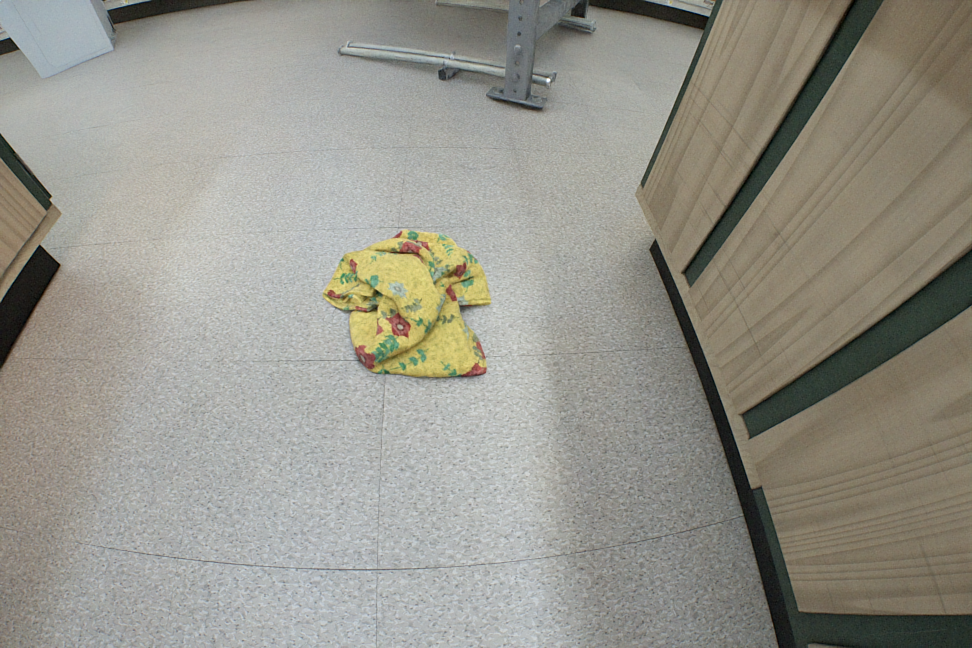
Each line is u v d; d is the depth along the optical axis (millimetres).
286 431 521
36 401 475
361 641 384
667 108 1264
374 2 1758
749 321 436
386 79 1180
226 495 457
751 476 429
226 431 508
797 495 345
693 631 409
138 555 390
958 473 187
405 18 1598
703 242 532
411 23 1555
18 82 1258
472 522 480
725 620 416
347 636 385
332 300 654
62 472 424
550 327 668
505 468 525
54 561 356
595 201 885
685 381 628
